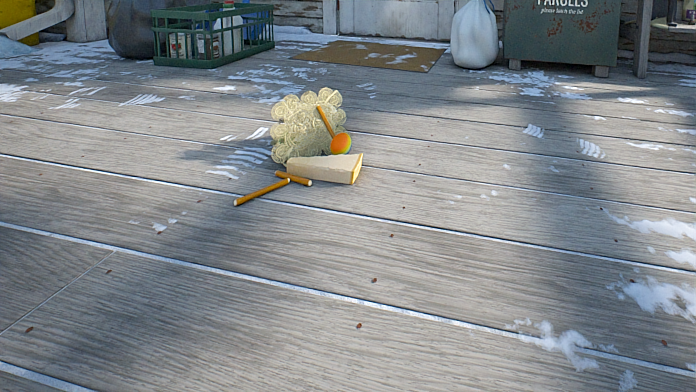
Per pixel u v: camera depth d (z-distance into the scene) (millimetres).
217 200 595
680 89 1312
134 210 563
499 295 436
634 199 638
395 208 589
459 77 1364
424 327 393
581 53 1422
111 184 627
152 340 369
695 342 388
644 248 520
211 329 382
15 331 373
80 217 544
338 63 1495
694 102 1173
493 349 372
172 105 991
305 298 422
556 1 1419
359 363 354
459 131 889
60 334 372
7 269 448
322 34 2171
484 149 803
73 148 742
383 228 543
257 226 538
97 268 454
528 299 432
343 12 2149
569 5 1411
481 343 378
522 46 1463
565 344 379
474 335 386
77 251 480
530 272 472
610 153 804
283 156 700
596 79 1404
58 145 752
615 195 648
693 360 369
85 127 838
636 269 483
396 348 370
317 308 410
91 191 606
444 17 2034
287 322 393
